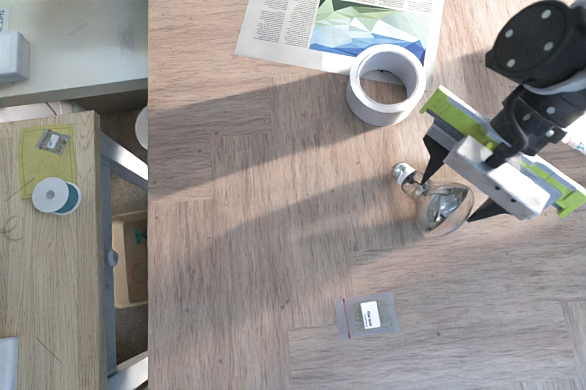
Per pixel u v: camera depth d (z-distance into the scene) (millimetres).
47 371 632
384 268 467
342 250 472
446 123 392
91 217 690
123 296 1292
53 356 637
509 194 317
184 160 500
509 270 465
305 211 484
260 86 523
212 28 545
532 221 479
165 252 473
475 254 470
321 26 544
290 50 535
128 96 1379
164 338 450
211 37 542
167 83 526
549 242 472
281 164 498
